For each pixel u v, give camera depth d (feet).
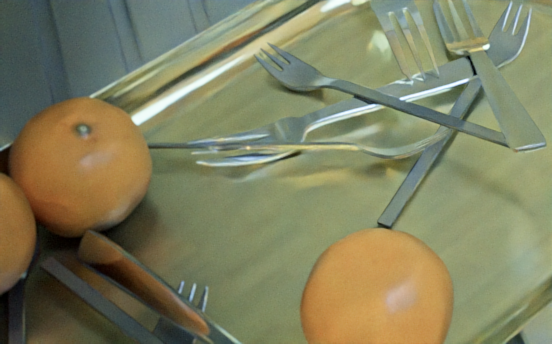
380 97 2.070
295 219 1.937
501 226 1.926
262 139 2.042
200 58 2.139
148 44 2.233
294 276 1.860
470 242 1.905
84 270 1.869
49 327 1.798
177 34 2.252
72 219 1.825
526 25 2.209
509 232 1.918
